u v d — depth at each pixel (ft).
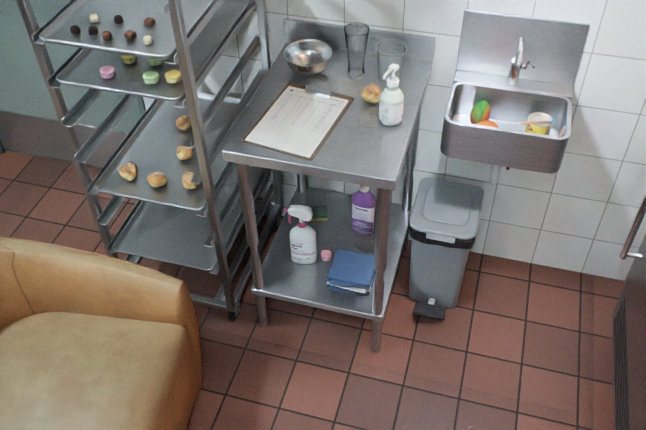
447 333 8.618
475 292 9.067
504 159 7.093
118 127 10.176
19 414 6.306
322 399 8.002
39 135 10.786
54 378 6.543
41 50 6.293
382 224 6.854
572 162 8.092
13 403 6.381
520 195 8.646
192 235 8.261
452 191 8.299
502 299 8.977
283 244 8.725
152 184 7.446
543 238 9.034
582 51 7.118
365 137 6.722
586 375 8.159
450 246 7.984
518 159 7.044
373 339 8.260
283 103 7.115
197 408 7.951
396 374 8.218
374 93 7.016
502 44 7.274
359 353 8.435
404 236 8.784
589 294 9.008
